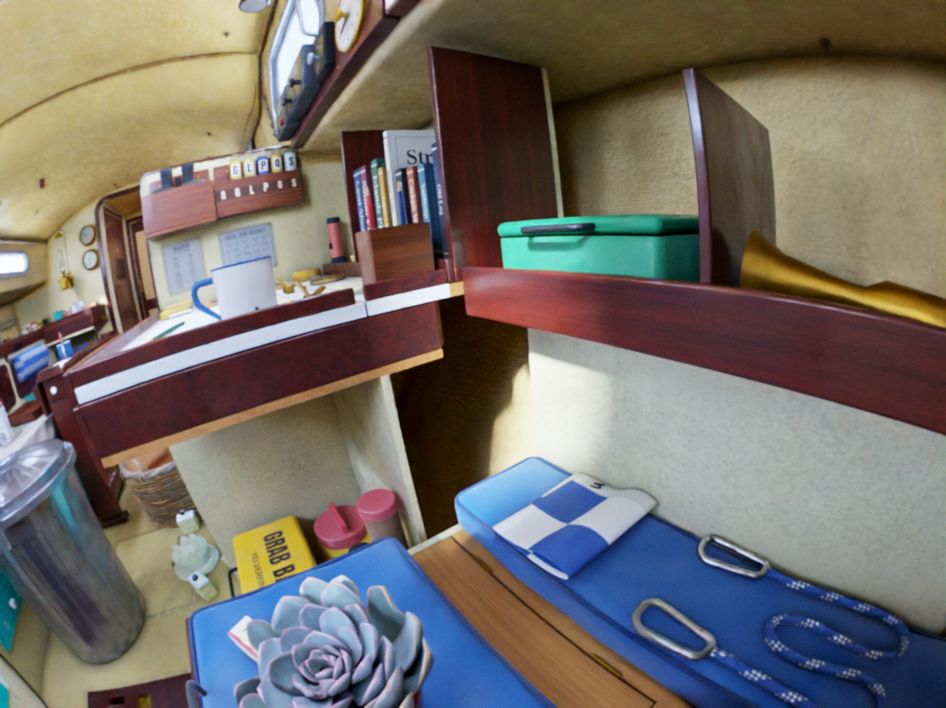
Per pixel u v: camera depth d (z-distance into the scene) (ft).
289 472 2.669
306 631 0.700
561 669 1.136
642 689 0.980
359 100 2.137
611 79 1.906
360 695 0.595
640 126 2.013
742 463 1.207
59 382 2.940
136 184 6.008
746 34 1.044
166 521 3.619
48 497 1.539
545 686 1.074
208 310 1.337
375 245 1.575
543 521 1.631
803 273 0.811
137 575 2.804
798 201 1.363
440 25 1.304
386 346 1.652
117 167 4.743
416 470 3.910
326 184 3.508
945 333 0.393
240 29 2.629
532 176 1.927
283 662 0.600
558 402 1.981
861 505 0.811
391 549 1.567
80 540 1.783
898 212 0.924
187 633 1.078
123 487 4.461
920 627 0.497
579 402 1.855
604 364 1.665
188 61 2.927
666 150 1.930
